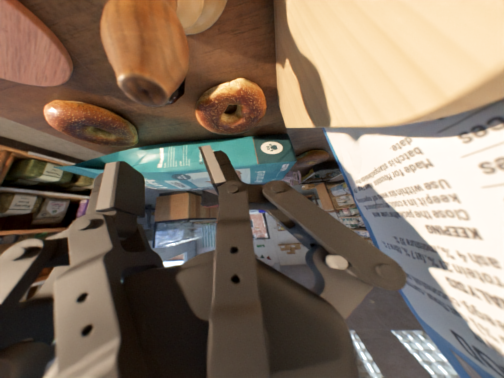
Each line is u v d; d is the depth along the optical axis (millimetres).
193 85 184
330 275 52
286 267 6364
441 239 55
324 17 56
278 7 109
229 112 236
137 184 87
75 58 145
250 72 175
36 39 122
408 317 3284
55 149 1265
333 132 126
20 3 107
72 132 212
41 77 150
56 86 170
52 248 54
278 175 354
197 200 3388
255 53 155
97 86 174
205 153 83
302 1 71
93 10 115
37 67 141
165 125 252
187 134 282
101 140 242
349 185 126
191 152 285
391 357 2547
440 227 55
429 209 57
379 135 72
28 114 204
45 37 121
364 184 100
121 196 69
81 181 1454
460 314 57
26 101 184
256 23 132
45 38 121
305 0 67
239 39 142
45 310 51
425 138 53
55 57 135
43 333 50
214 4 110
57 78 153
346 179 129
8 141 1071
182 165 276
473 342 57
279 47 134
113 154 288
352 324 3264
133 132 242
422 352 2572
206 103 191
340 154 125
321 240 53
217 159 85
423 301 77
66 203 1435
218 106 195
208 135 292
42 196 1274
